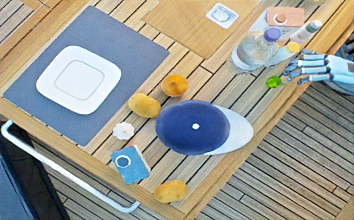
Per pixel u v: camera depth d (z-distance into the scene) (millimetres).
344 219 1775
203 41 1087
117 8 1085
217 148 1006
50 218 1482
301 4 1123
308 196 1780
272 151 1800
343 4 1133
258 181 1775
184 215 1015
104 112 1038
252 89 1076
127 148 841
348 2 1135
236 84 1075
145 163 912
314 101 1848
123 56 1063
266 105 1072
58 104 1033
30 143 1722
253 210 1754
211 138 960
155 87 1059
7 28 1359
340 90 1776
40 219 1346
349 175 1807
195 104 981
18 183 1327
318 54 948
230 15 1118
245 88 1075
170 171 1029
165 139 973
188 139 953
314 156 1809
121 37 1071
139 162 839
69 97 1030
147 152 1033
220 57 1084
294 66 941
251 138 1056
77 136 1024
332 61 911
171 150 1038
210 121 960
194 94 1064
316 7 1125
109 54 1061
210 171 1036
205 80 1071
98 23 1072
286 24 907
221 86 1072
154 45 1073
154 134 1041
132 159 838
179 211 1016
